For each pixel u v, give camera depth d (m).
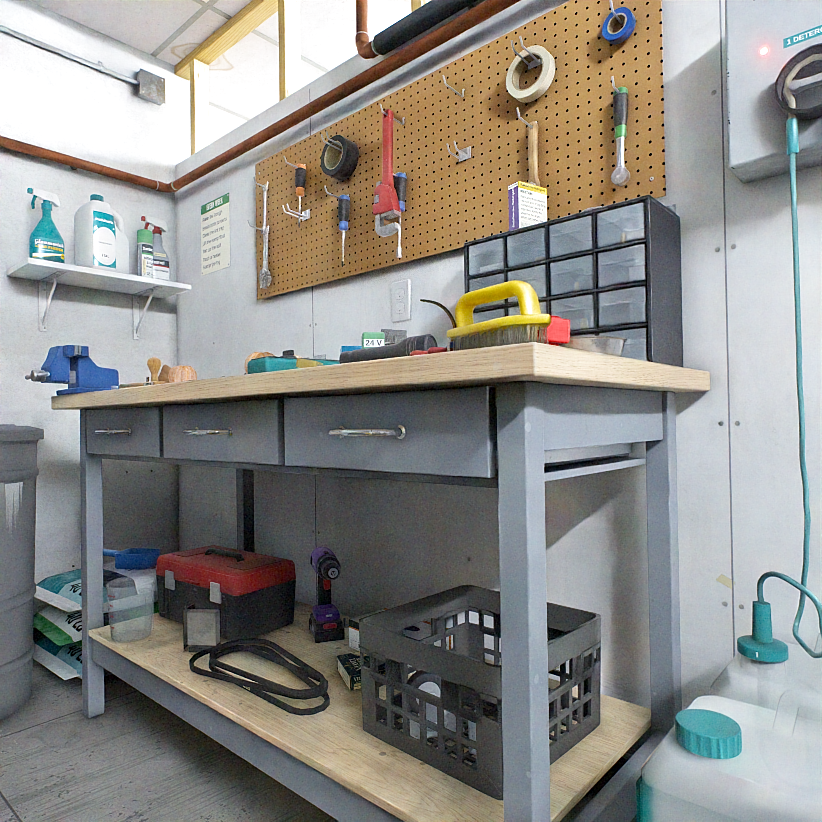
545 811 0.753
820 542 1.032
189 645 1.526
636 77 1.220
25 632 1.764
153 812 1.263
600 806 0.904
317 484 1.933
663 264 1.082
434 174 1.575
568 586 1.347
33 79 2.171
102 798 1.313
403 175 1.616
